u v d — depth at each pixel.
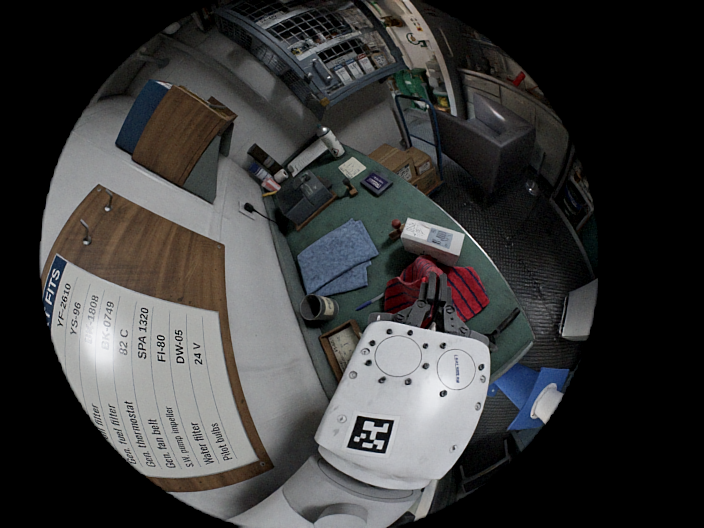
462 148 0.733
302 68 0.397
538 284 0.497
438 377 0.063
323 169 0.774
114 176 0.157
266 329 0.369
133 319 0.128
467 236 0.334
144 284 0.173
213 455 0.081
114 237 0.141
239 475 0.073
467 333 0.088
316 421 0.267
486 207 0.931
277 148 0.951
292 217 0.659
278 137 0.892
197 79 0.369
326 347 0.443
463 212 1.063
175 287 0.226
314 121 0.877
